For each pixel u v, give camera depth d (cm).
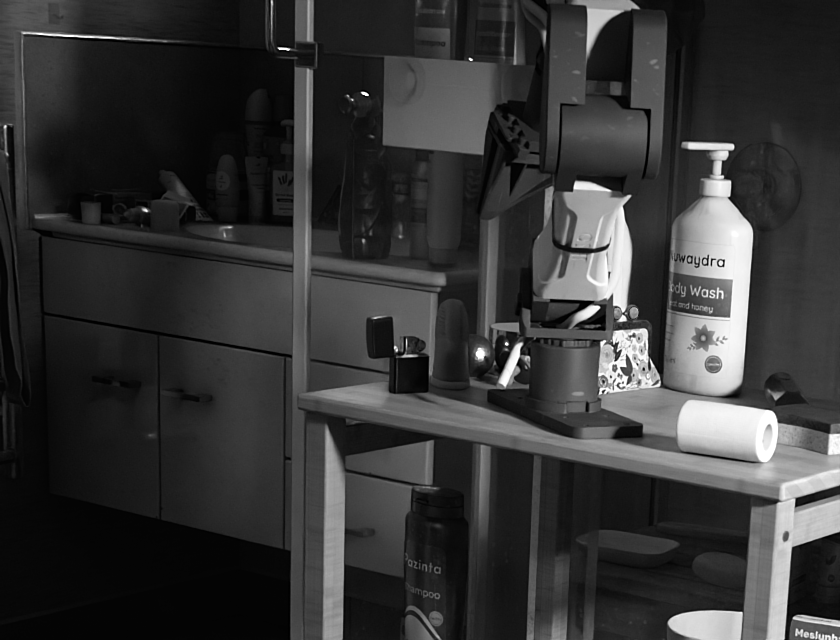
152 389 331.8
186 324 324.4
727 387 197.0
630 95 151.2
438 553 190.6
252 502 324.3
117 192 346.9
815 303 314.3
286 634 387.9
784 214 313.3
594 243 165.2
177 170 362.1
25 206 335.7
